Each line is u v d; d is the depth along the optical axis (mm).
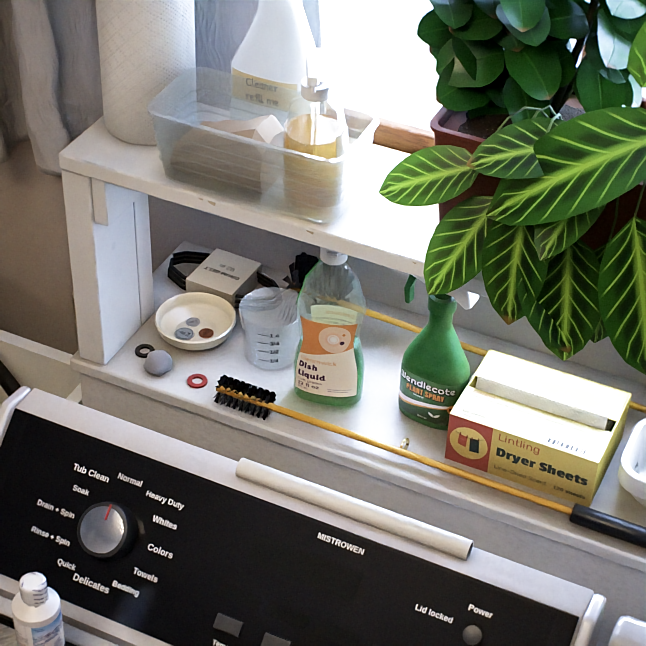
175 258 1955
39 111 1843
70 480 1575
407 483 1679
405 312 1911
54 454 1587
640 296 1352
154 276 1957
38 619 1409
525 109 1413
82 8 1818
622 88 1418
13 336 2063
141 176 1600
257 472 1520
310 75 1428
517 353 1852
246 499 1517
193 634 1502
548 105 1418
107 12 1557
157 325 1830
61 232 2128
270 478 1515
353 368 1722
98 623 1536
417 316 1905
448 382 1685
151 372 1791
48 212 2116
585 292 1374
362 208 1563
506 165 1346
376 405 1768
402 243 1515
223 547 1513
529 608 1416
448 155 1381
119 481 1560
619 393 1690
